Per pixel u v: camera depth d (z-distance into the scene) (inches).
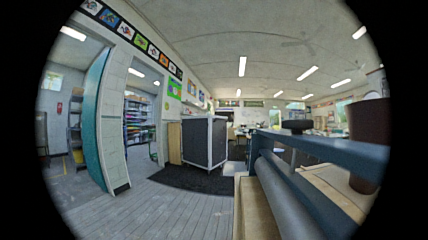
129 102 144.35
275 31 52.87
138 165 73.03
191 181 60.45
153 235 17.57
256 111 282.94
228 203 39.80
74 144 28.97
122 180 37.09
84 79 52.95
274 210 4.94
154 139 194.04
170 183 55.18
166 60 76.02
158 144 77.62
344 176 5.97
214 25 56.59
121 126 41.08
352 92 78.56
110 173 30.86
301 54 69.61
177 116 103.46
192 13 43.75
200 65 120.61
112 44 26.68
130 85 138.71
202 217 30.79
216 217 30.97
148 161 86.22
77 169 28.97
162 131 78.91
